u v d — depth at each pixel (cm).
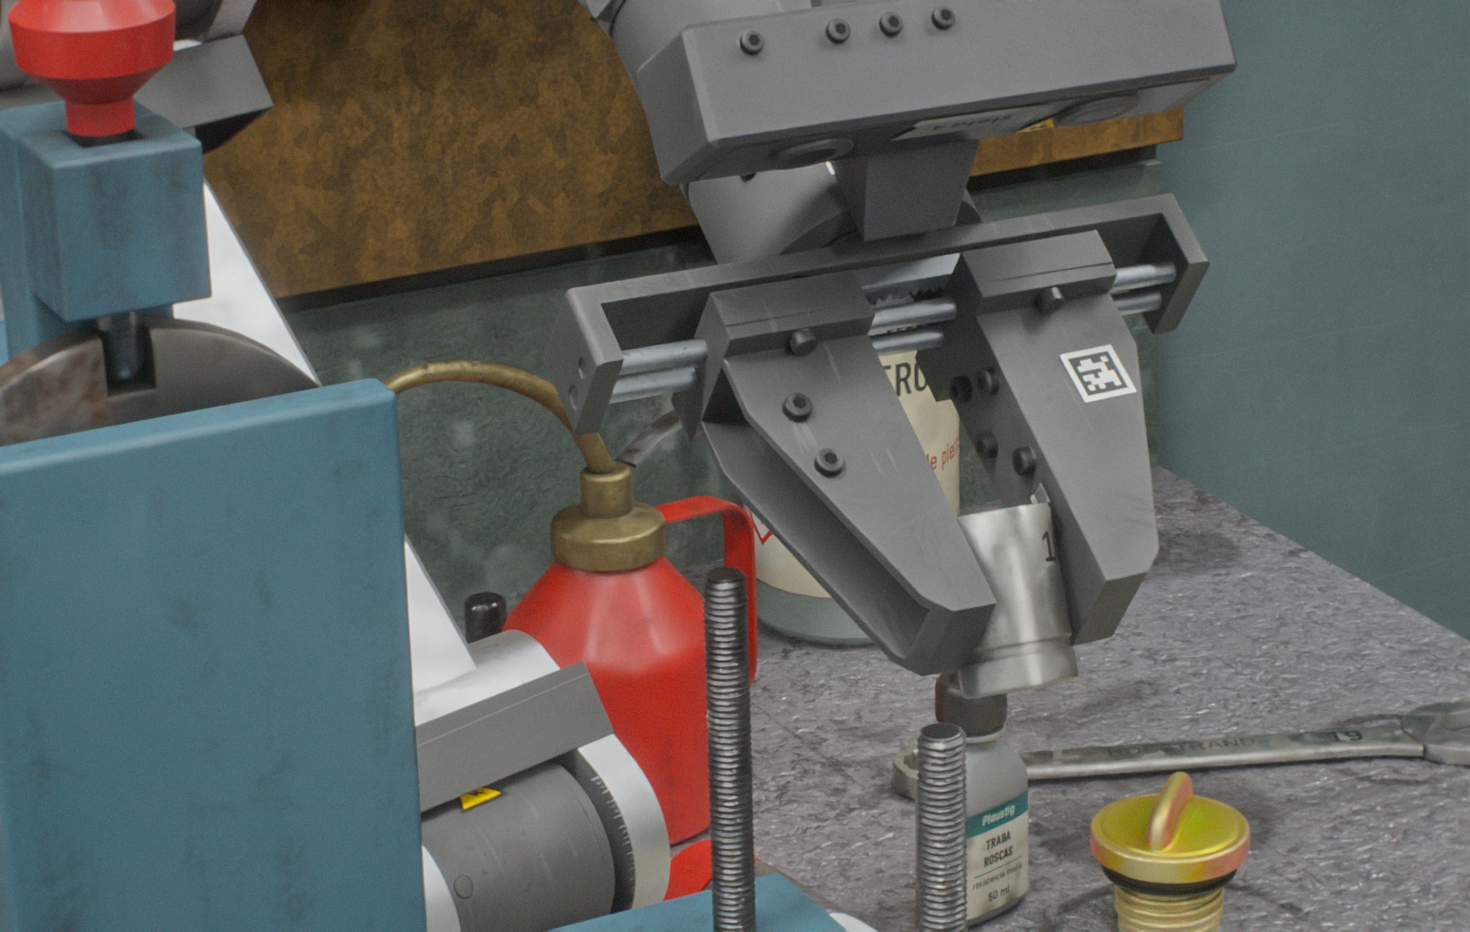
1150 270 91.8
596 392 86.6
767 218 89.0
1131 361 89.4
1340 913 137.0
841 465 85.4
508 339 160.0
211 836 86.0
